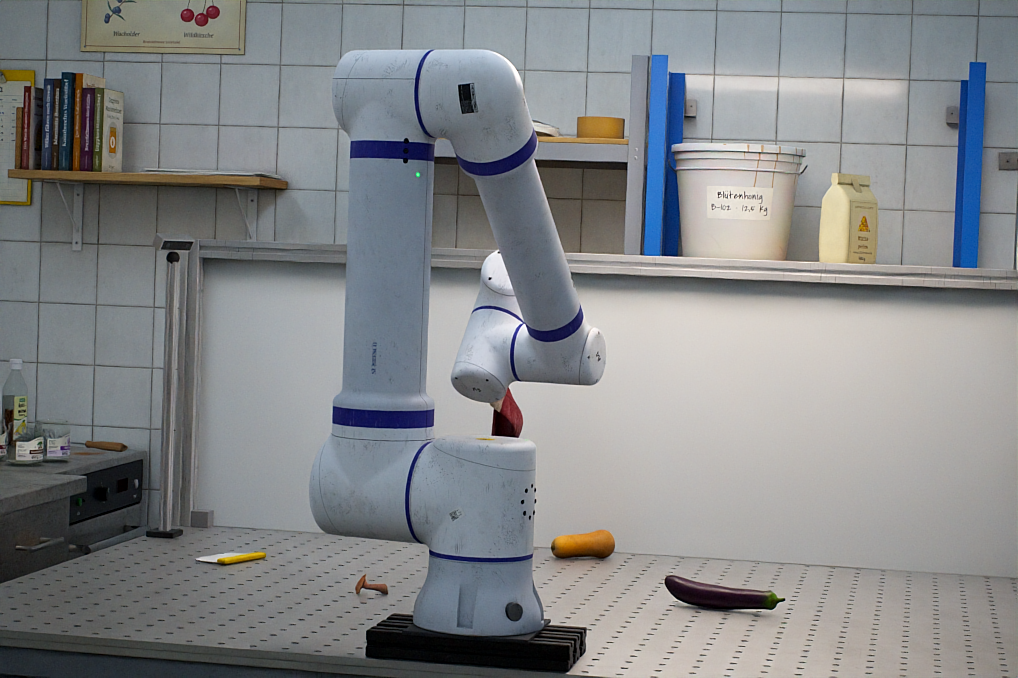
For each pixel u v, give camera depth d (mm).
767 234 4544
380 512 3175
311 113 5060
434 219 5018
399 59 3172
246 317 4515
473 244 5004
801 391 4289
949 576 4208
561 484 4393
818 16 4848
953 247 4781
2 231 5203
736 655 3272
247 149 5090
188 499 4513
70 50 5157
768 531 4312
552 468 4395
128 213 5146
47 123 4975
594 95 4943
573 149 4524
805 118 4862
